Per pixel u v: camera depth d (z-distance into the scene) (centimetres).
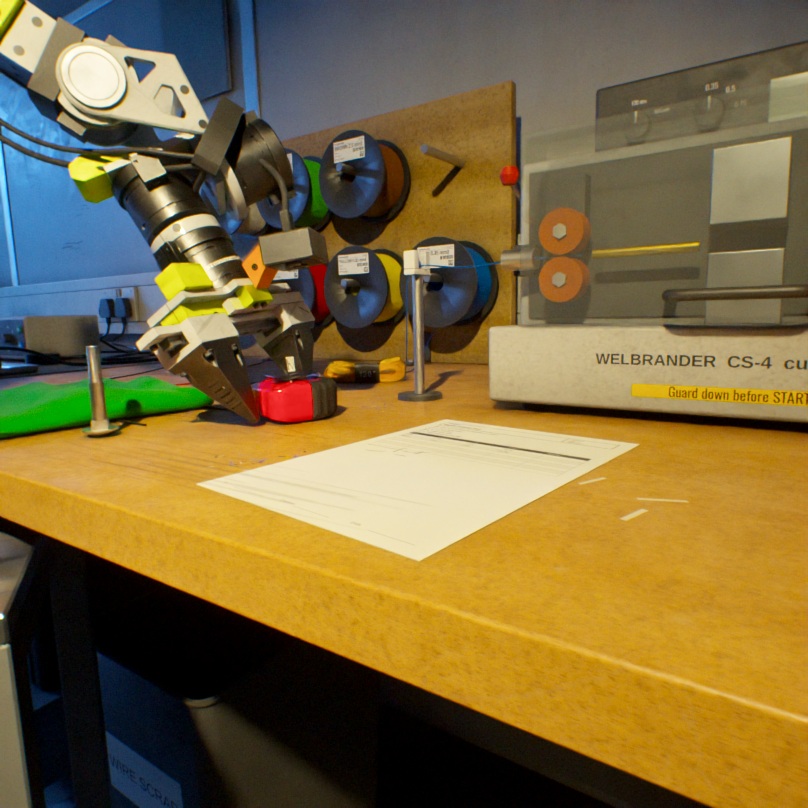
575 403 44.3
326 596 19.4
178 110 46.9
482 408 49.7
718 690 12.8
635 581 17.9
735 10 73.1
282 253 44.1
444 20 95.4
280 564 20.5
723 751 12.8
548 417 44.8
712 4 74.4
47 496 30.3
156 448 37.9
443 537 21.6
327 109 111.4
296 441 38.8
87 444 39.6
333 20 107.9
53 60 40.4
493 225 84.8
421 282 54.6
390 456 33.9
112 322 154.5
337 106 109.9
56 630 63.1
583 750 14.8
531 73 88.6
